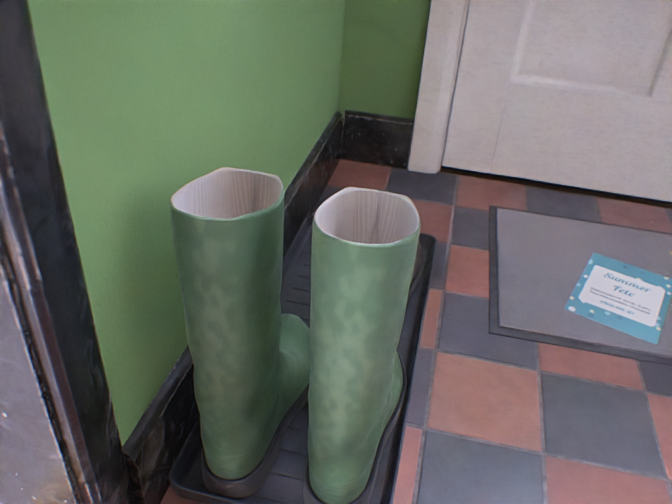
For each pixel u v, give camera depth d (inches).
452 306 39.30
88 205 18.29
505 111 51.19
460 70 50.23
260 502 26.81
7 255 14.97
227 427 24.02
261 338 22.41
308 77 41.97
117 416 22.61
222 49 26.26
